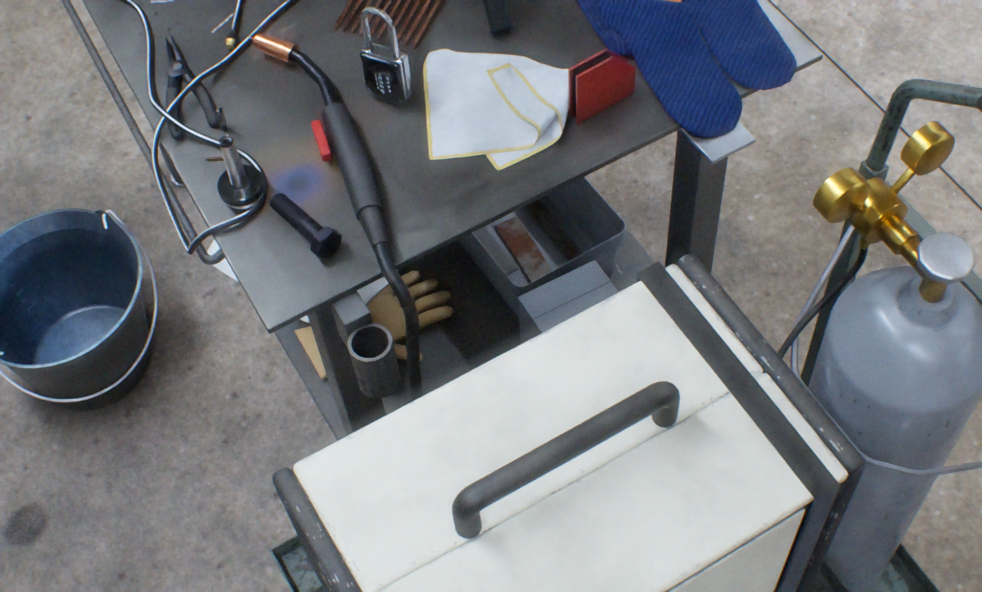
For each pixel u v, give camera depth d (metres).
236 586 2.027
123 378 2.168
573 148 1.376
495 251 2.042
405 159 1.380
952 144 1.191
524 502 1.040
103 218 2.148
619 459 1.056
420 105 1.422
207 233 1.334
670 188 2.426
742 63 1.425
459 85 1.424
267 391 2.226
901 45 2.607
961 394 1.229
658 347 1.113
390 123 1.410
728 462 1.049
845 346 1.261
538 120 1.377
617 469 1.051
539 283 1.883
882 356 1.228
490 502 0.990
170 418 2.206
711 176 1.641
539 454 1.001
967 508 2.030
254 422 2.193
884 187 1.221
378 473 1.061
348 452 1.073
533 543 1.019
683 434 1.065
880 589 1.828
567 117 1.401
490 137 1.386
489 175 1.361
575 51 1.456
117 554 2.067
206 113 1.421
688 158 1.620
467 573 1.008
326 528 1.041
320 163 1.383
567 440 1.006
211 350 2.279
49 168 2.544
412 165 1.375
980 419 2.118
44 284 2.260
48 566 2.060
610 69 1.356
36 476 2.154
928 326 1.210
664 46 1.438
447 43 1.474
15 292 2.215
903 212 1.227
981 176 2.406
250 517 2.094
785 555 1.113
